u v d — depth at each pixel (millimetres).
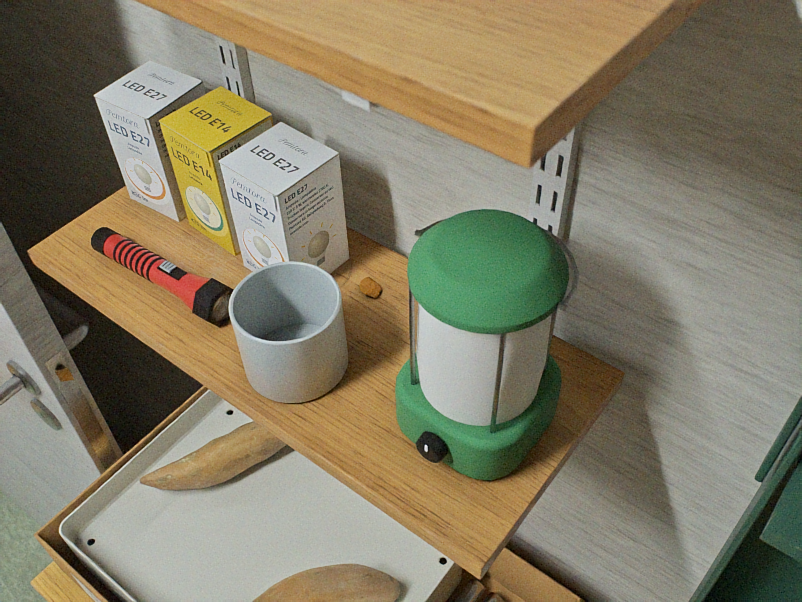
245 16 331
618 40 308
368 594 871
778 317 530
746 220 500
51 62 981
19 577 1881
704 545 740
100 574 912
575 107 292
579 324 661
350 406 622
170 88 713
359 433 605
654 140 507
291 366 587
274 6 332
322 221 672
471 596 937
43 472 1367
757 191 483
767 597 717
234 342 668
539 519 910
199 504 995
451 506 562
